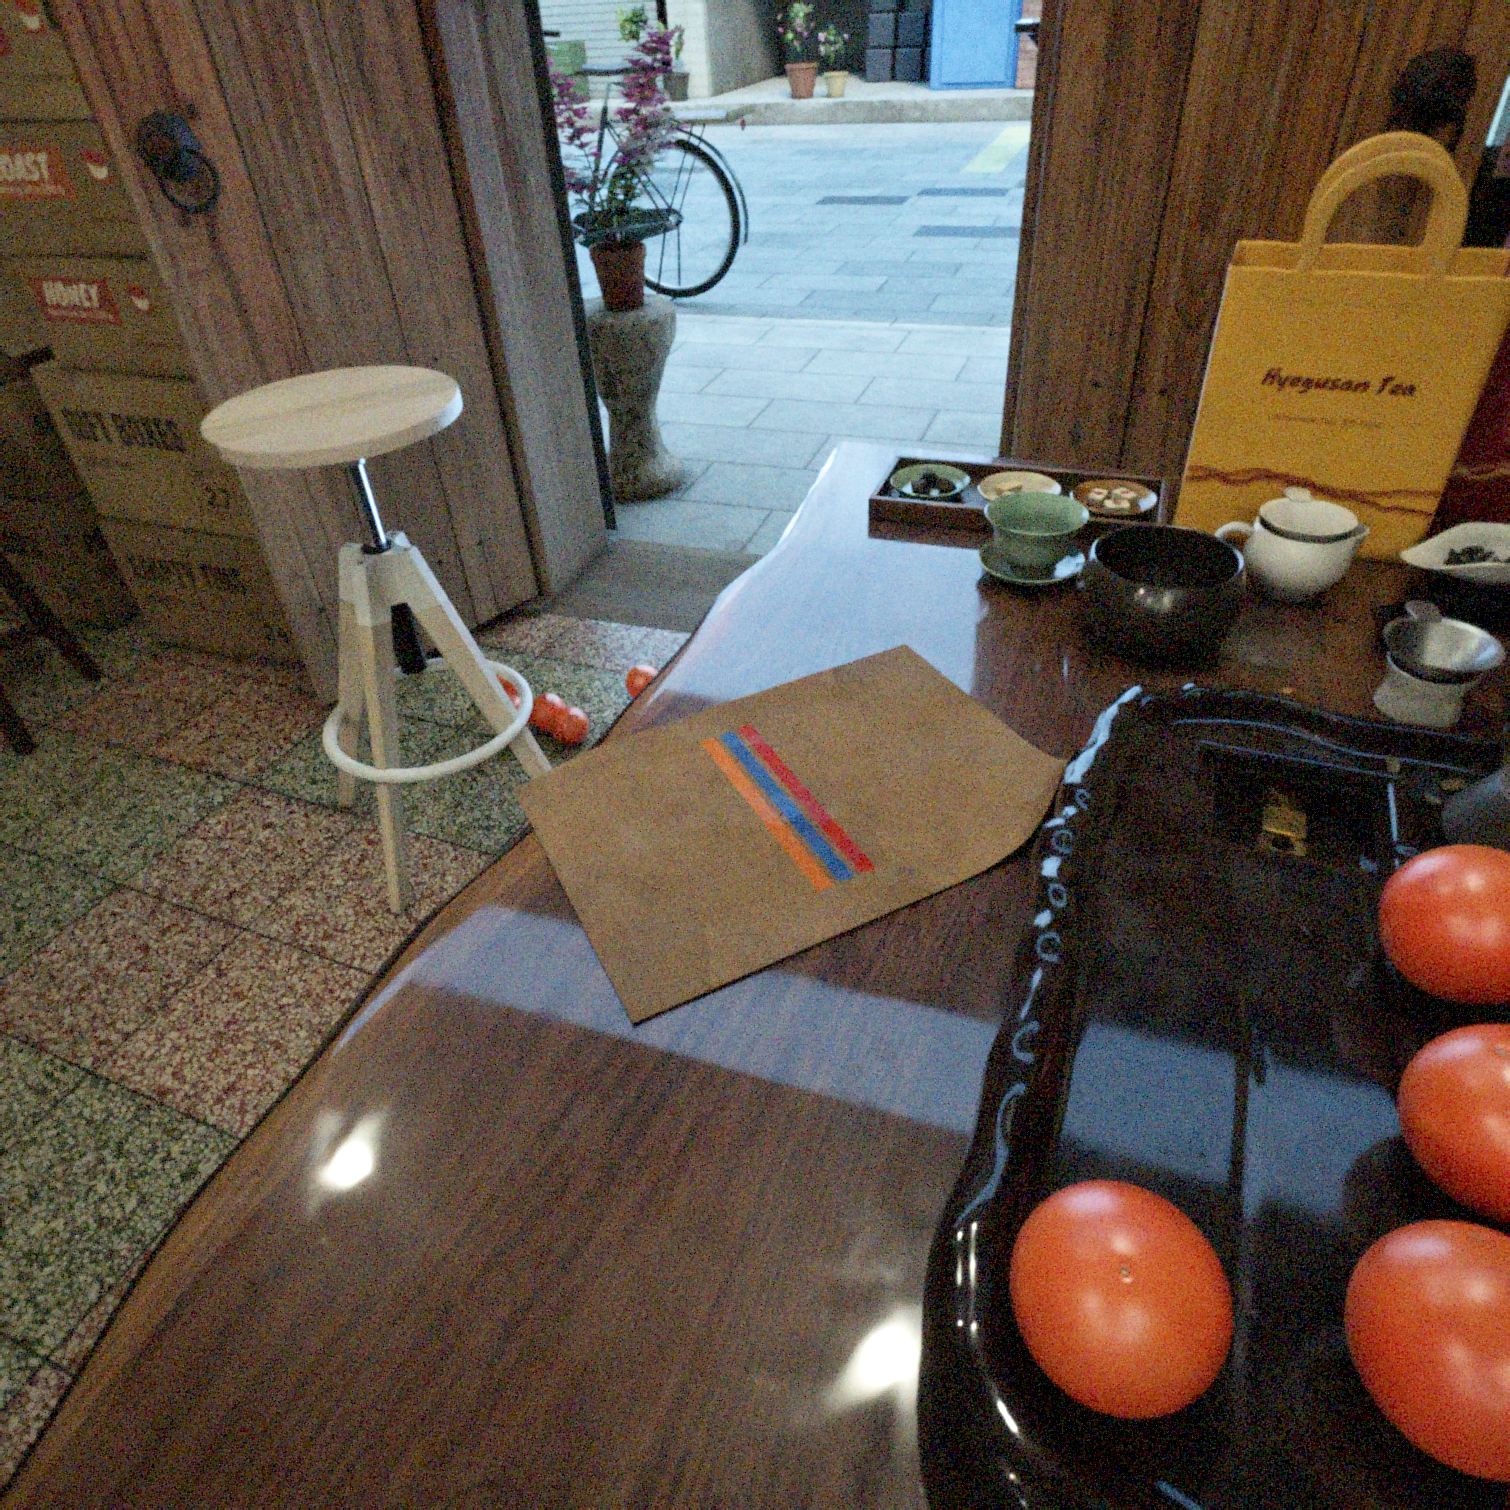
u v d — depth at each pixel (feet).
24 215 6.143
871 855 2.220
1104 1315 1.108
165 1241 1.618
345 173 5.922
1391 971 1.737
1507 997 1.565
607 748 2.580
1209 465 3.194
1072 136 5.115
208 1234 1.623
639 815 2.367
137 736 7.130
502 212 6.820
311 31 5.518
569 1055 1.857
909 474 3.718
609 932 2.081
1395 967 1.672
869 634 2.962
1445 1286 1.100
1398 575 3.072
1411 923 1.597
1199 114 4.830
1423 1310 1.099
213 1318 1.519
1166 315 5.382
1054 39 5.033
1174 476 3.724
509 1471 1.342
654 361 9.212
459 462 7.220
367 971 5.307
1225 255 5.106
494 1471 1.343
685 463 10.570
